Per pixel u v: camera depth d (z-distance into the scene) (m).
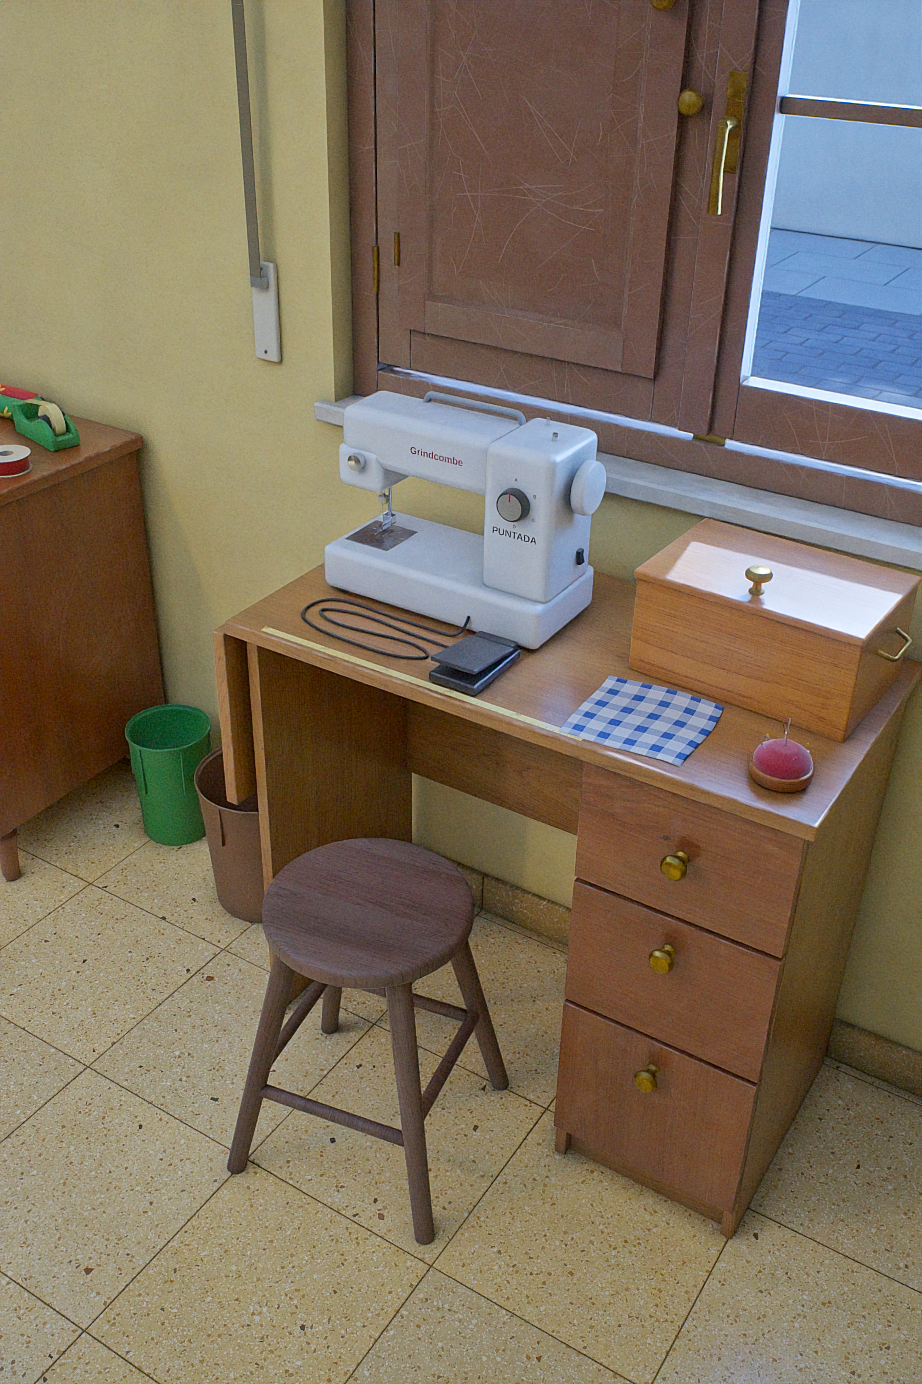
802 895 1.576
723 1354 1.738
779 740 1.537
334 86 1.938
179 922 2.443
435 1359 1.725
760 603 1.606
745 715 1.666
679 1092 1.787
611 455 1.986
